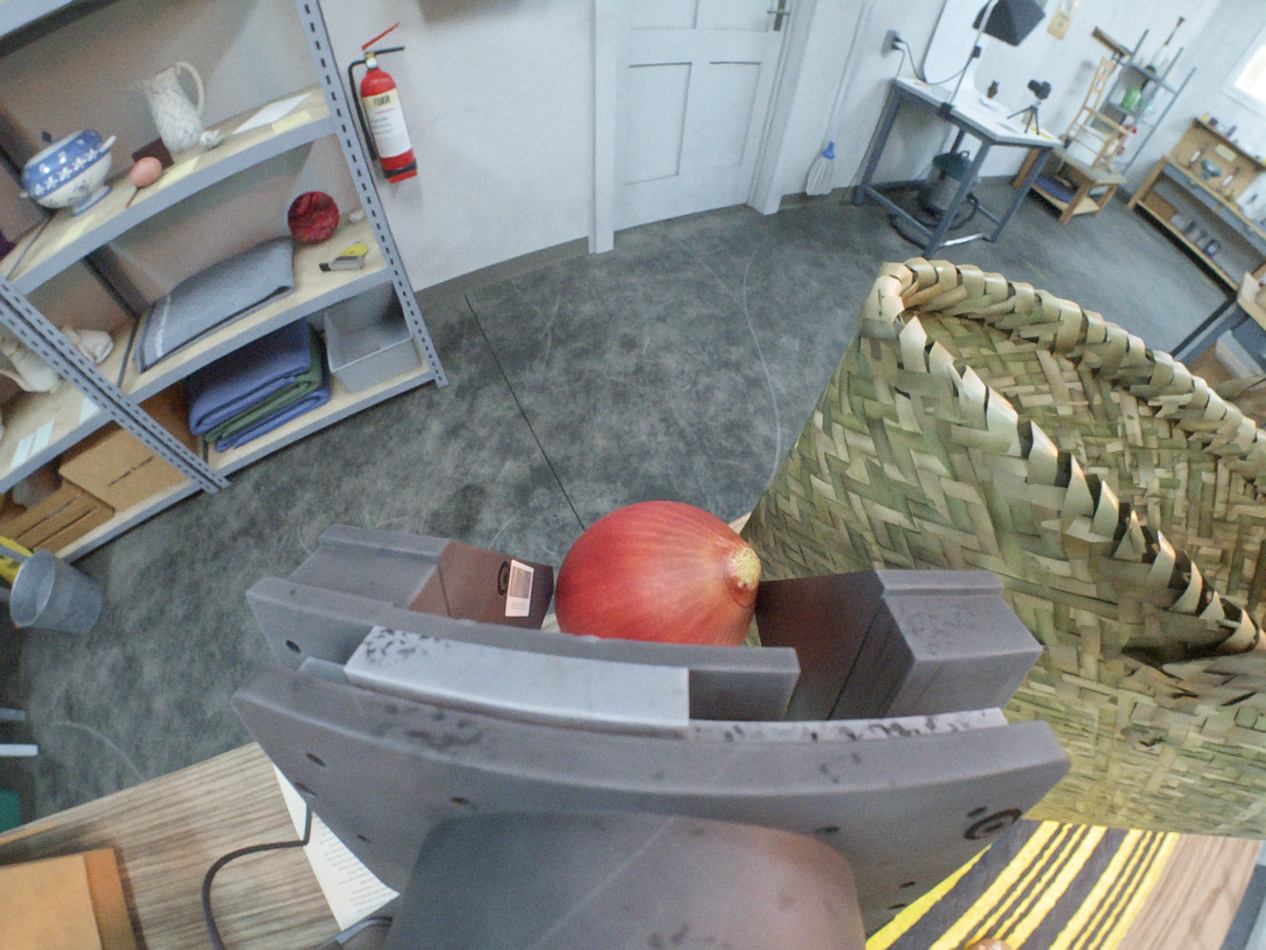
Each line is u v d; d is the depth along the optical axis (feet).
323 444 4.667
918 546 0.383
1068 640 0.294
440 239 5.081
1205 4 5.619
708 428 4.942
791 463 0.530
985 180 9.406
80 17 1.364
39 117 1.637
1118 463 0.409
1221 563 0.364
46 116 1.671
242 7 2.082
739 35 4.655
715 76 5.139
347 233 3.881
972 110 5.231
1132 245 9.701
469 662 0.165
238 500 4.263
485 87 3.829
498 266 5.837
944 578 0.225
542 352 5.401
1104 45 6.239
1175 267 9.716
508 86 3.930
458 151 4.289
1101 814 0.463
